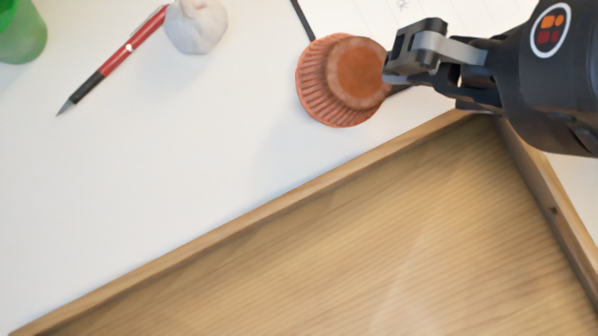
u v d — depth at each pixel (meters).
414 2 0.683
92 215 0.668
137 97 0.680
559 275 0.650
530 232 0.655
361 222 0.657
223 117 0.677
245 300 0.650
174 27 0.649
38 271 0.663
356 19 0.682
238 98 0.679
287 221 0.657
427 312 0.648
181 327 0.648
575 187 0.668
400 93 0.679
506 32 0.681
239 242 0.655
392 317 0.647
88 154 0.674
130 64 0.683
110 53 0.685
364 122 0.676
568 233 0.635
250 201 0.669
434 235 0.655
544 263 0.652
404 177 0.661
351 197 0.659
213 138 0.675
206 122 0.677
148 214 0.668
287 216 0.658
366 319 0.647
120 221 0.667
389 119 0.676
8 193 0.671
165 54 0.684
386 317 0.647
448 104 0.677
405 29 0.445
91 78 0.672
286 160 0.672
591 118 0.328
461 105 0.535
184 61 0.683
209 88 0.680
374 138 0.674
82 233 0.666
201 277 0.652
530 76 0.339
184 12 0.640
